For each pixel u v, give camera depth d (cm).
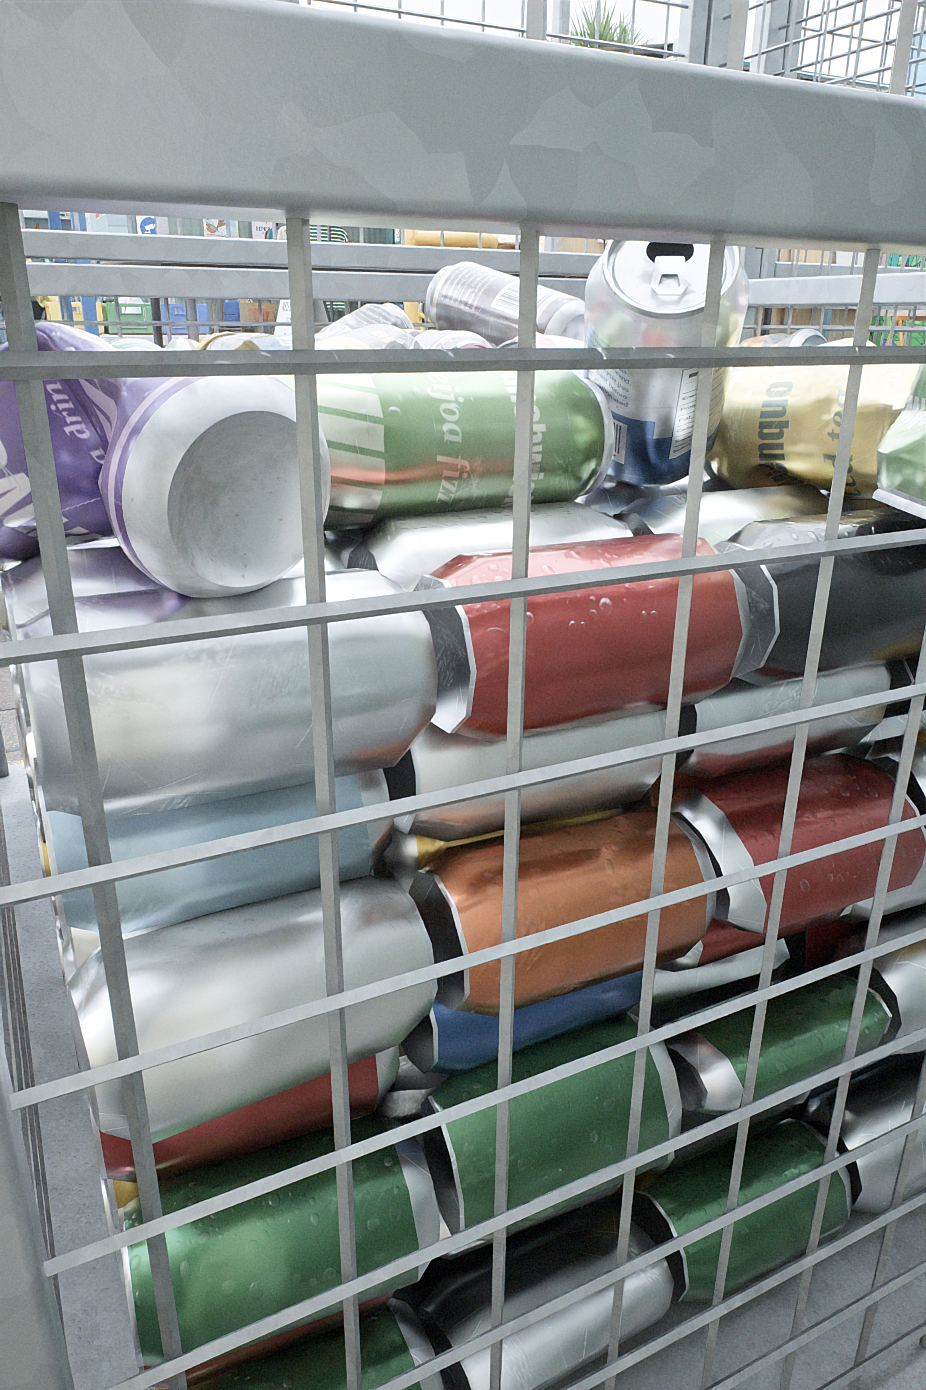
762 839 40.9
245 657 26.4
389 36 15.9
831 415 43.6
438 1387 42.1
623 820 38.6
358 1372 29.2
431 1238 37.2
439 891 35.3
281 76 15.4
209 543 26.5
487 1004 35.3
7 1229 20.1
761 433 45.8
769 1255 49.2
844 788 44.0
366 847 33.9
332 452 34.8
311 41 15.4
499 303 75.9
